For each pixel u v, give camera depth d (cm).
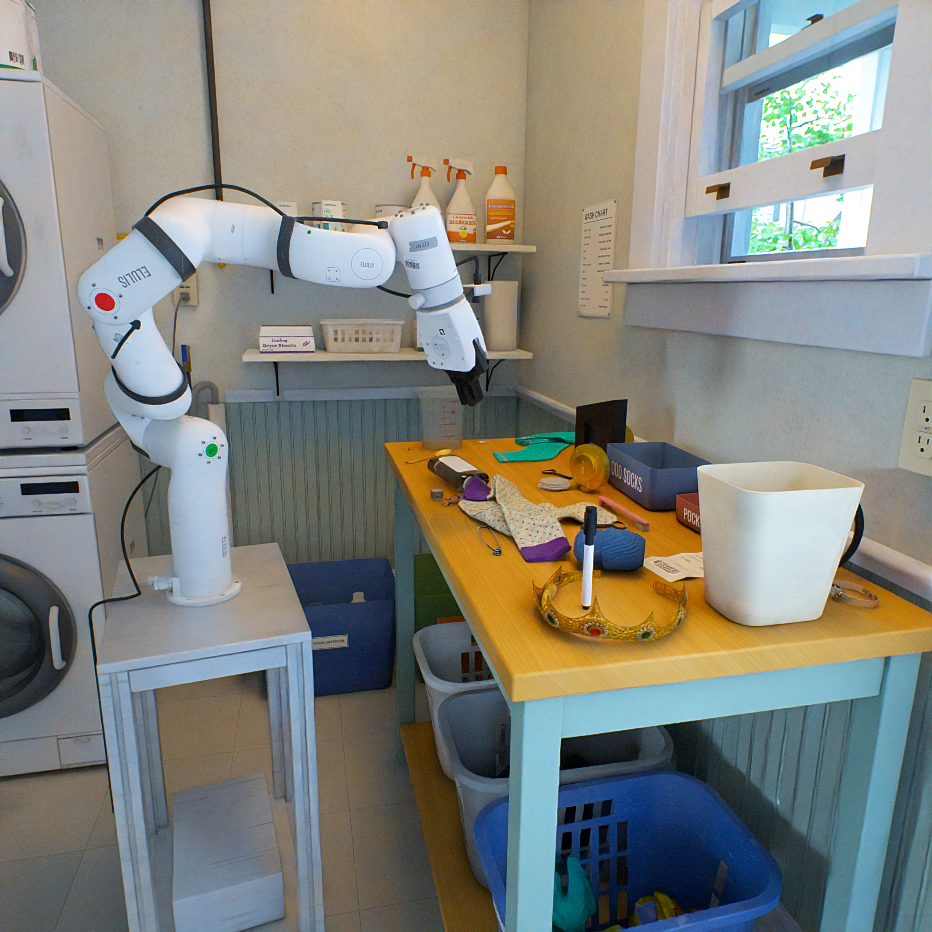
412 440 257.9
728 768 137.1
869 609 88.2
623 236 172.7
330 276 97.2
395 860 163.6
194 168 222.1
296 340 222.1
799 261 102.4
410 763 177.1
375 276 97.7
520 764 77.5
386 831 172.3
